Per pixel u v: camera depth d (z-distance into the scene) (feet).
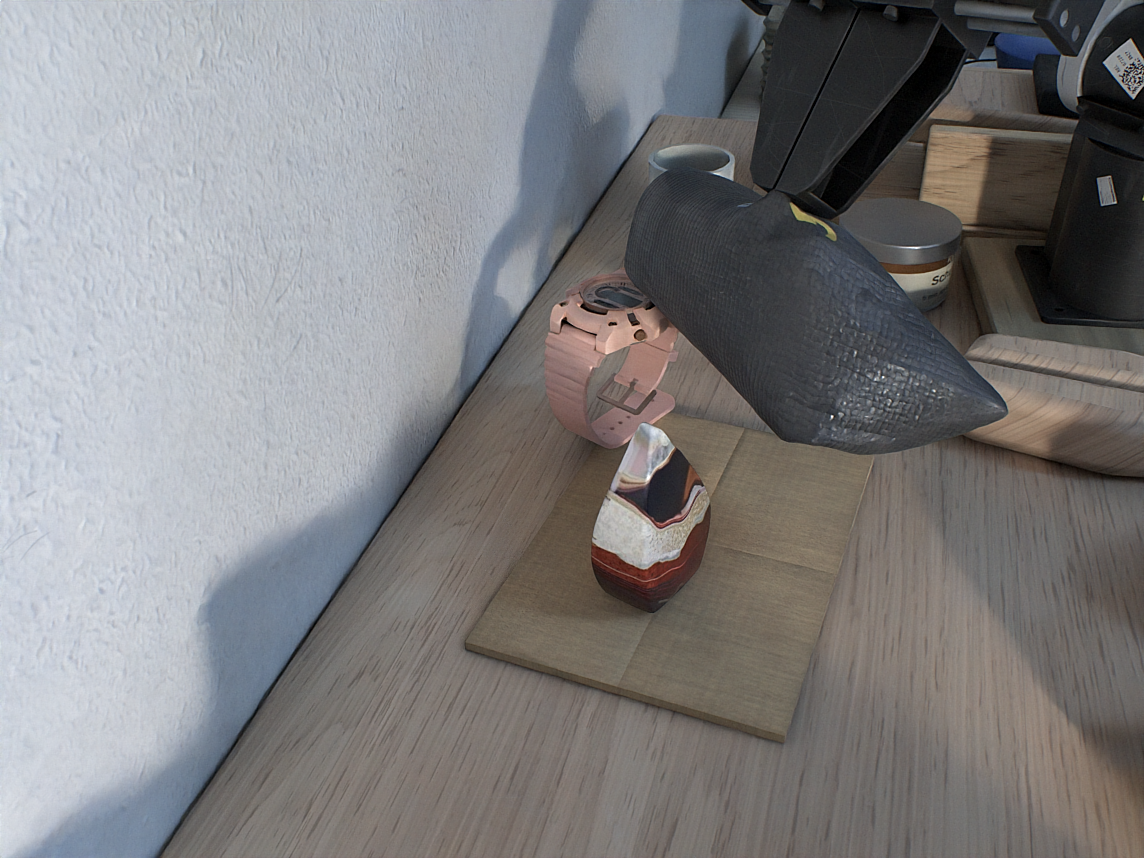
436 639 1.422
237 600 1.279
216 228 1.135
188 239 1.092
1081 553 1.524
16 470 0.910
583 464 1.700
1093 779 1.218
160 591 1.130
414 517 1.628
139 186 1.009
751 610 1.430
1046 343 1.773
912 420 1.296
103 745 1.074
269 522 1.326
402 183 1.552
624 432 1.752
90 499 1.005
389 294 1.563
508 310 2.082
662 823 1.187
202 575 1.201
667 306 1.502
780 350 1.307
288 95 1.232
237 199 1.164
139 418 1.057
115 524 1.044
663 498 1.347
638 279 1.570
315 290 1.355
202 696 1.235
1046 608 1.438
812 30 1.356
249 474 1.266
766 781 1.228
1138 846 1.148
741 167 2.715
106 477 1.022
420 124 1.582
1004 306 1.995
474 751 1.273
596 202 2.596
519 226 2.075
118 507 1.045
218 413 1.187
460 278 1.820
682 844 1.166
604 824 1.188
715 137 2.890
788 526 1.566
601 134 2.553
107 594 1.047
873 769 1.238
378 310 1.535
